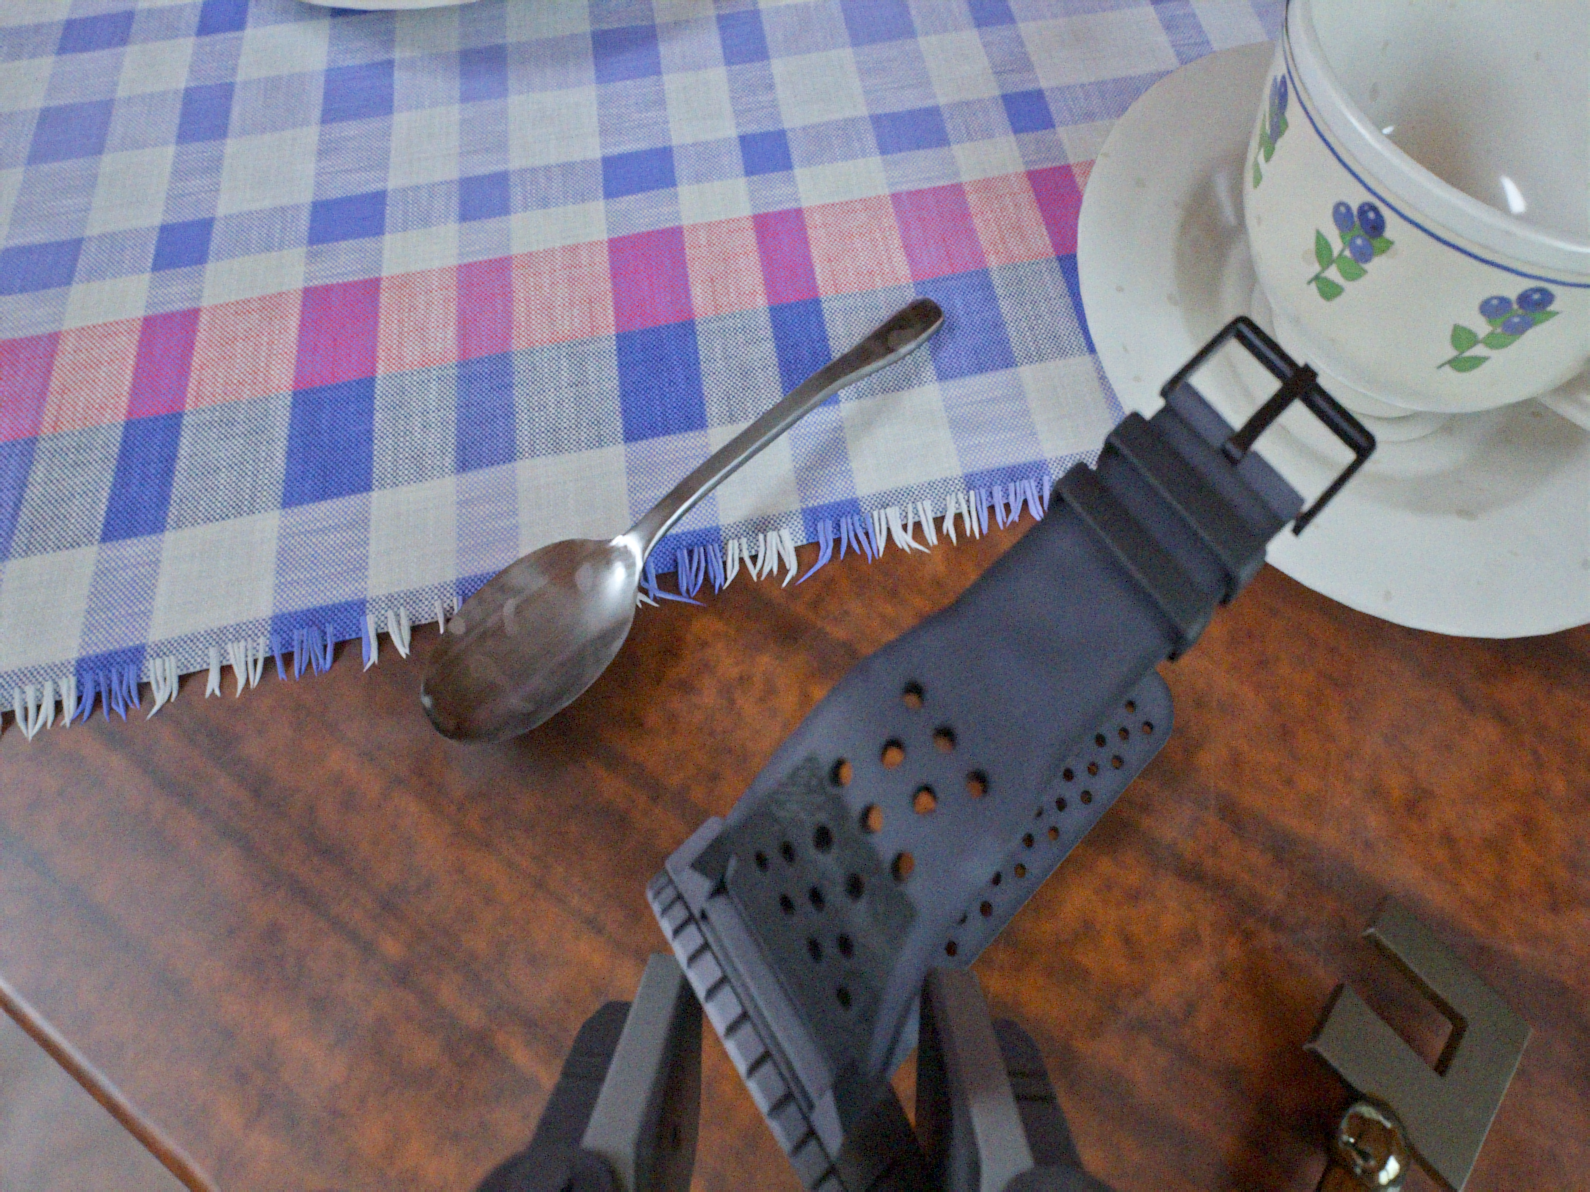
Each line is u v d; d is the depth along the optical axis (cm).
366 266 21.8
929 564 18.9
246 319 21.1
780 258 22.2
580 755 17.1
